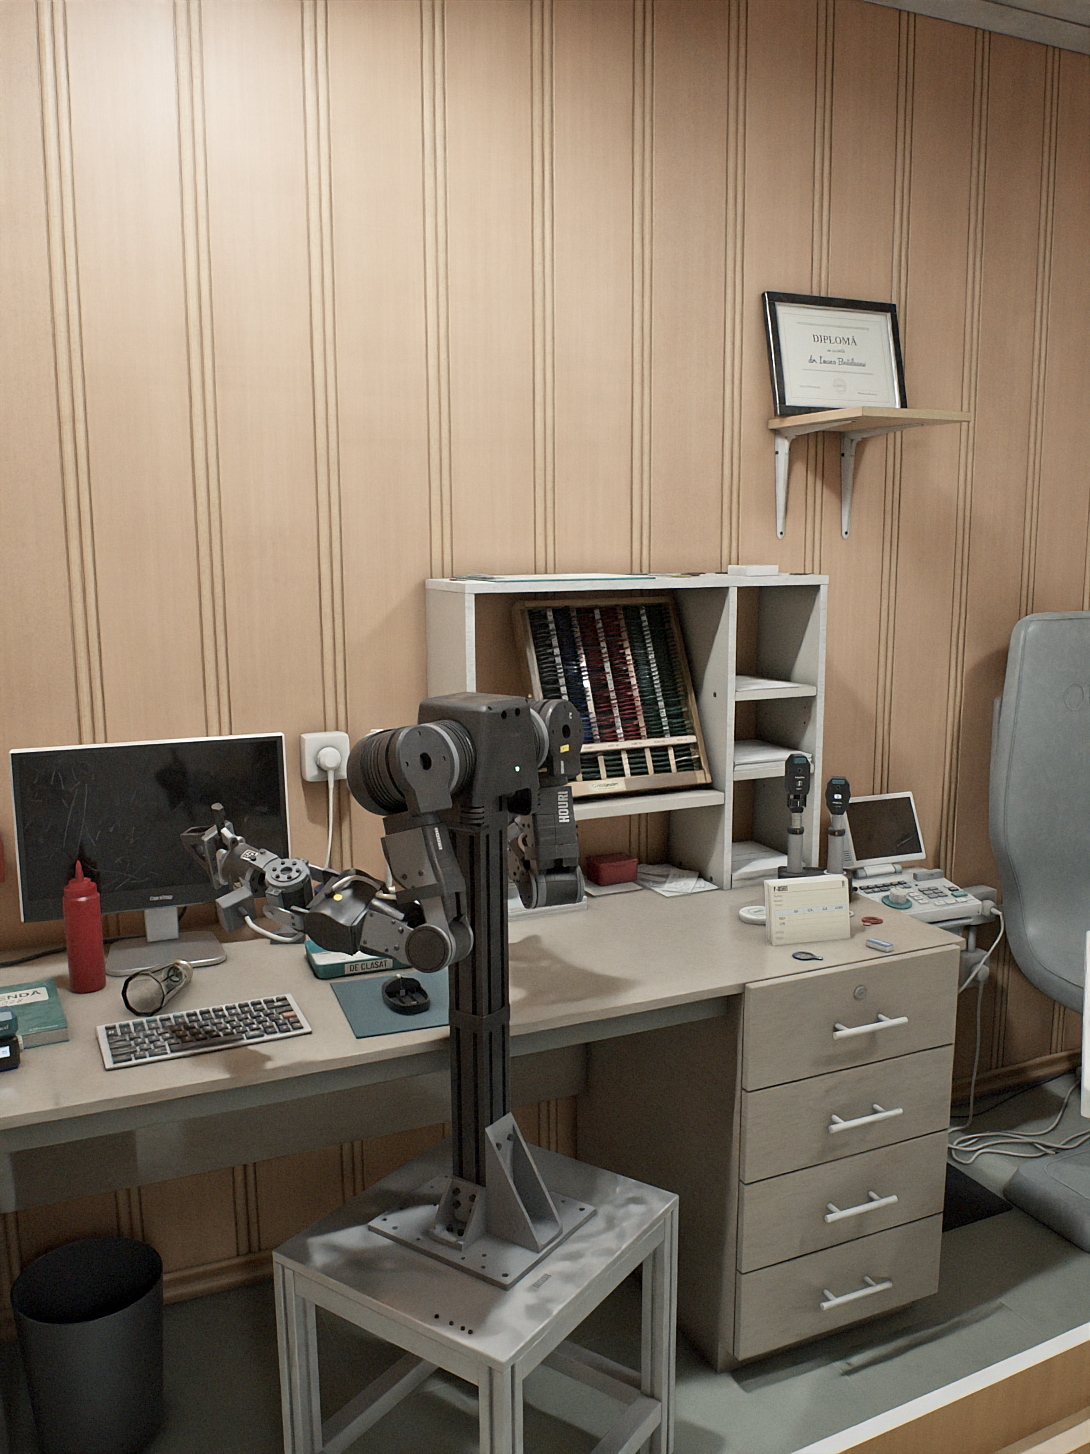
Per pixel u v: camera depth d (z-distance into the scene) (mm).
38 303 1908
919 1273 2117
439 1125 2436
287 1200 2323
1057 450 2851
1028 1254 2375
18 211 1875
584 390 2323
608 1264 1602
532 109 2198
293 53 2008
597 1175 1823
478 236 2190
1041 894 2723
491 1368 1427
